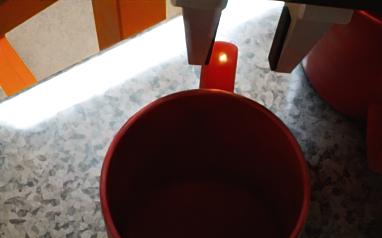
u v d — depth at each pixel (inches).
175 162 19.19
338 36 18.24
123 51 21.06
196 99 16.72
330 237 19.63
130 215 19.65
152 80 20.82
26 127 20.43
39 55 60.22
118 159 16.74
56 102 20.63
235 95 16.53
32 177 20.04
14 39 60.60
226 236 19.47
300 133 20.41
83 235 19.61
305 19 15.82
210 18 15.81
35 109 20.57
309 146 20.31
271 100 20.67
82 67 20.92
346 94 19.74
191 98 16.66
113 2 24.90
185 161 19.28
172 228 19.52
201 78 17.25
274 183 18.38
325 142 20.34
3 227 19.66
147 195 19.80
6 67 53.45
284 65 16.76
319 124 20.49
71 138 20.35
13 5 21.85
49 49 60.36
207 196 19.76
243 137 17.80
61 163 20.15
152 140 17.66
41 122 20.47
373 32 17.28
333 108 20.62
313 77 20.42
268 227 19.55
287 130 16.31
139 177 18.71
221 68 17.25
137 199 19.59
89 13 61.26
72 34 60.74
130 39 21.16
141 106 20.61
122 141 16.44
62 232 19.63
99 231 19.65
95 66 20.93
